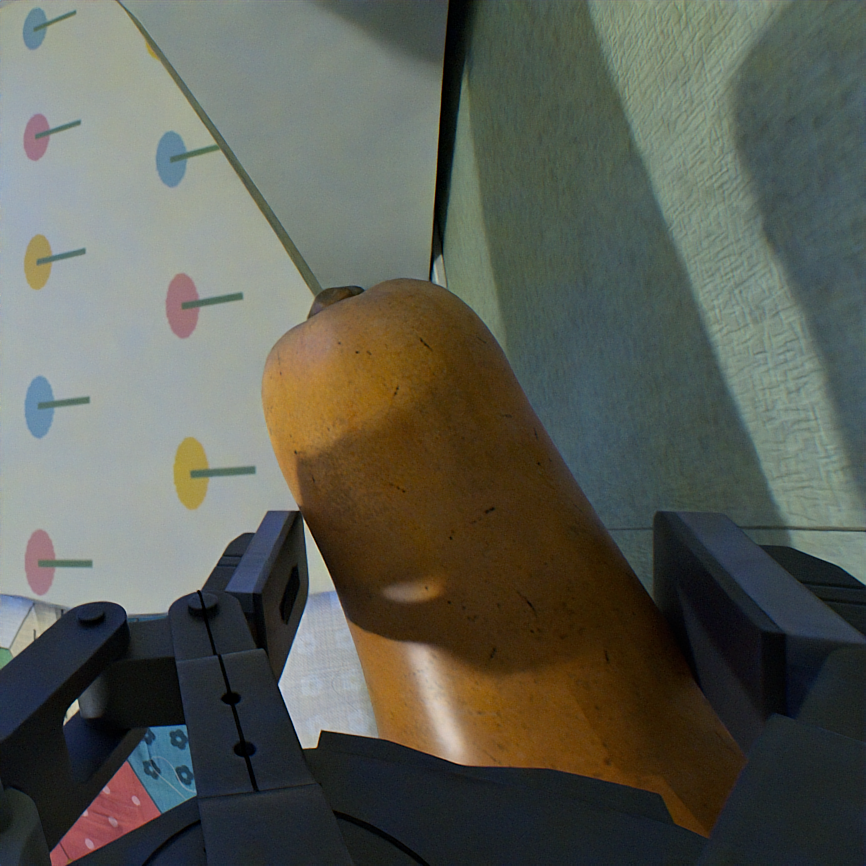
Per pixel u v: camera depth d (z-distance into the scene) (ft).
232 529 0.694
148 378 0.774
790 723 0.187
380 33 1.547
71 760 0.351
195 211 0.775
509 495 0.334
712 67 0.618
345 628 0.612
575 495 0.341
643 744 0.292
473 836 0.190
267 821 0.185
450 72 1.954
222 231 0.753
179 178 0.793
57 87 0.916
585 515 0.335
